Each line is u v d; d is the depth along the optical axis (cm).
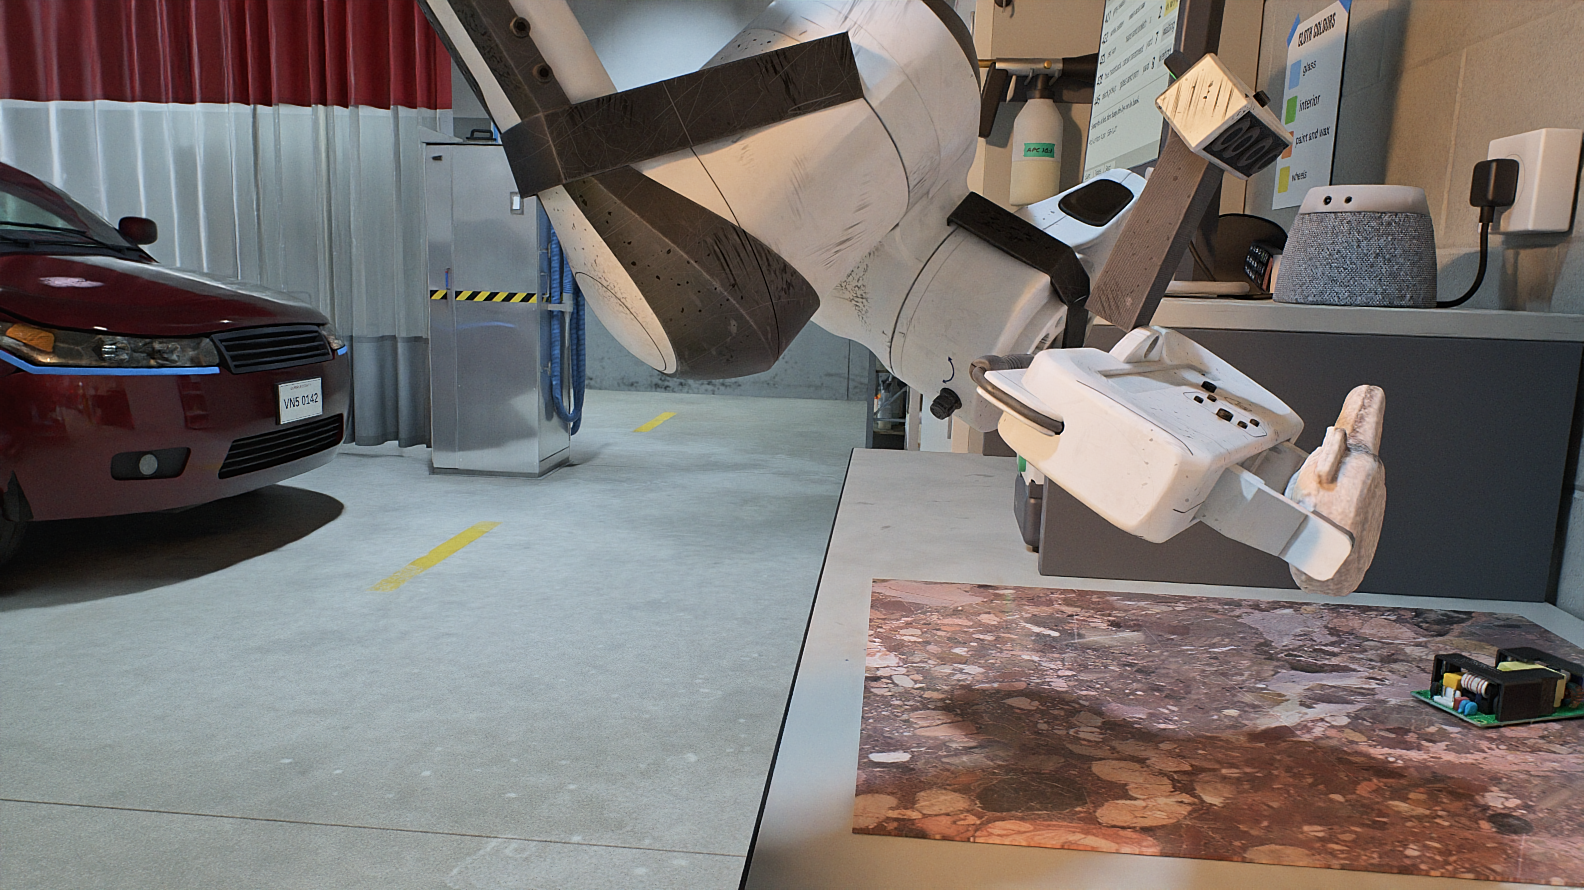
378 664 313.2
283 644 326.7
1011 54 175.8
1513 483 88.2
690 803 237.8
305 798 234.5
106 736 261.2
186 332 381.6
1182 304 88.1
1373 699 66.6
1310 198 93.5
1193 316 88.2
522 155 36.8
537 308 573.6
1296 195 152.8
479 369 581.3
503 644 332.9
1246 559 91.1
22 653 312.6
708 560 436.5
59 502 357.9
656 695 297.1
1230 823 50.7
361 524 476.7
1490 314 86.2
